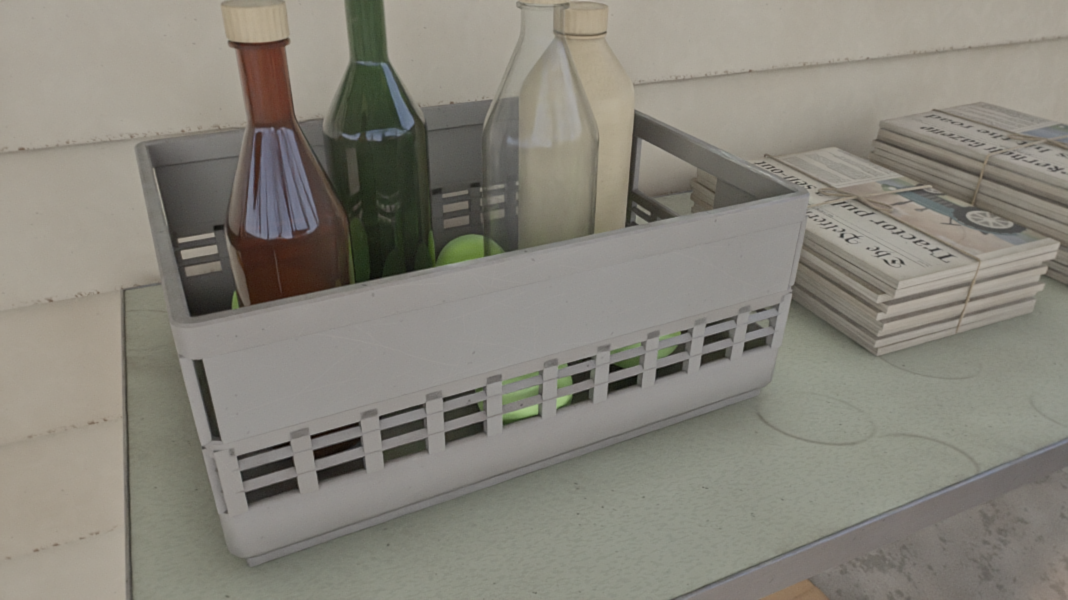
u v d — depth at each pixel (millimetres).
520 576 451
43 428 808
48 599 910
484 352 449
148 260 778
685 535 480
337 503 449
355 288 395
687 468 533
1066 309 733
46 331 775
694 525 487
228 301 673
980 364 650
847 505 505
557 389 494
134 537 471
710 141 1019
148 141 588
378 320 406
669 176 1012
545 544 472
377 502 463
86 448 849
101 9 671
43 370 787
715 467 534
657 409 544
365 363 415
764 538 479
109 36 681
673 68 937
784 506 503
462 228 749
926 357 658
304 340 392
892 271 636
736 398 594
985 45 1150
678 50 931
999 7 1133
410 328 418
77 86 685
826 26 1012
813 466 537
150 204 484
